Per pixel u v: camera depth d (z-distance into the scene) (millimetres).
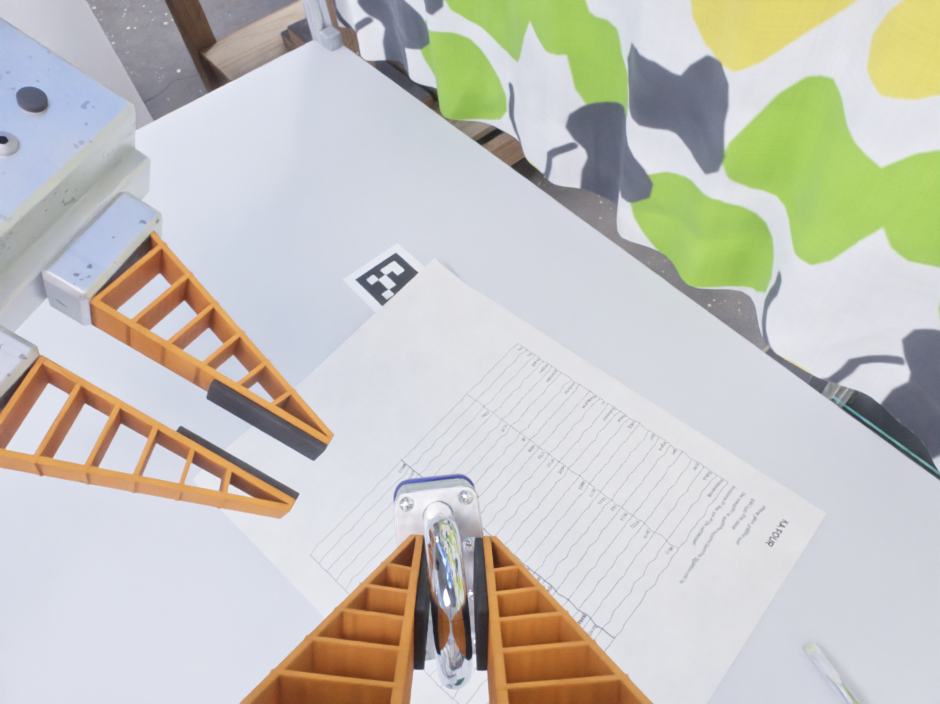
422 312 559
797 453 462
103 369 558
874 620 401
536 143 620
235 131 719
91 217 164
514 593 128
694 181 486
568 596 424
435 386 519
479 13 592
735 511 444
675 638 405
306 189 658
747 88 401
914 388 442
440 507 153
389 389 521
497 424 496
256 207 650
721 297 1521
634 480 462
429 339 544
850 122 363
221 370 547
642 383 504
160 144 719
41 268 155
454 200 630
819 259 426
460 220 615
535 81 567
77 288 156
